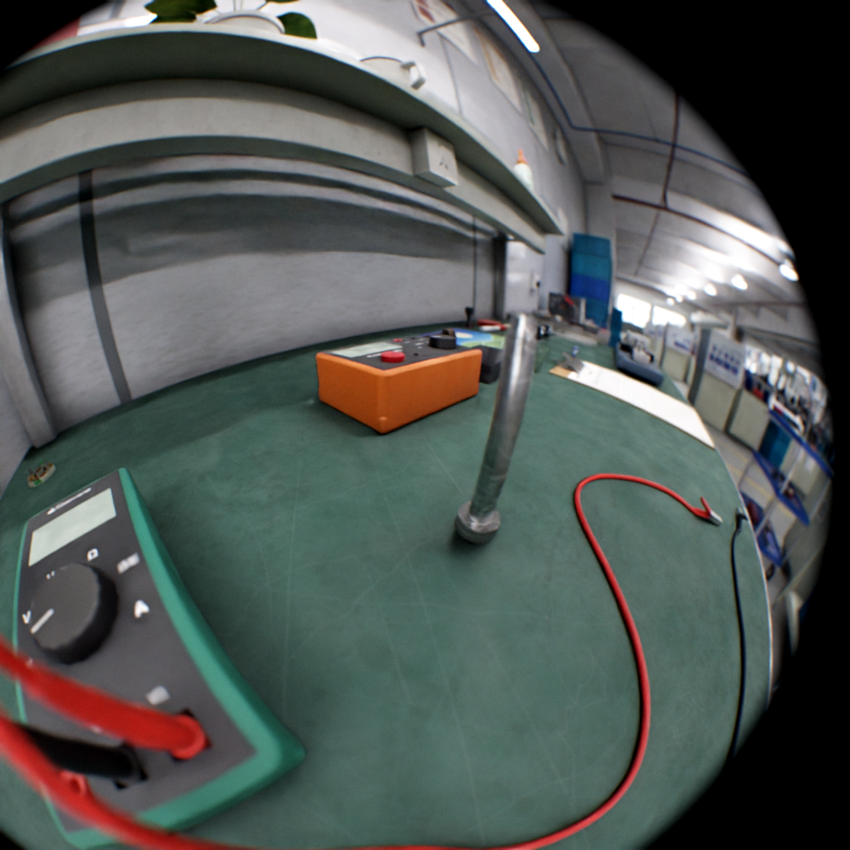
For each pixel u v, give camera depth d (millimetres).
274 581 124
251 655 94
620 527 116
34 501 182
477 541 120
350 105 185
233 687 57
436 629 97
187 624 72
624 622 71
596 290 1522
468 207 412
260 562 134
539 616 91
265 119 159
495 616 96
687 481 126
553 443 200
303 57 87
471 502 122
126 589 79
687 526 93
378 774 53
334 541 143
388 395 210
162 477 202
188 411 314
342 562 131
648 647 55
